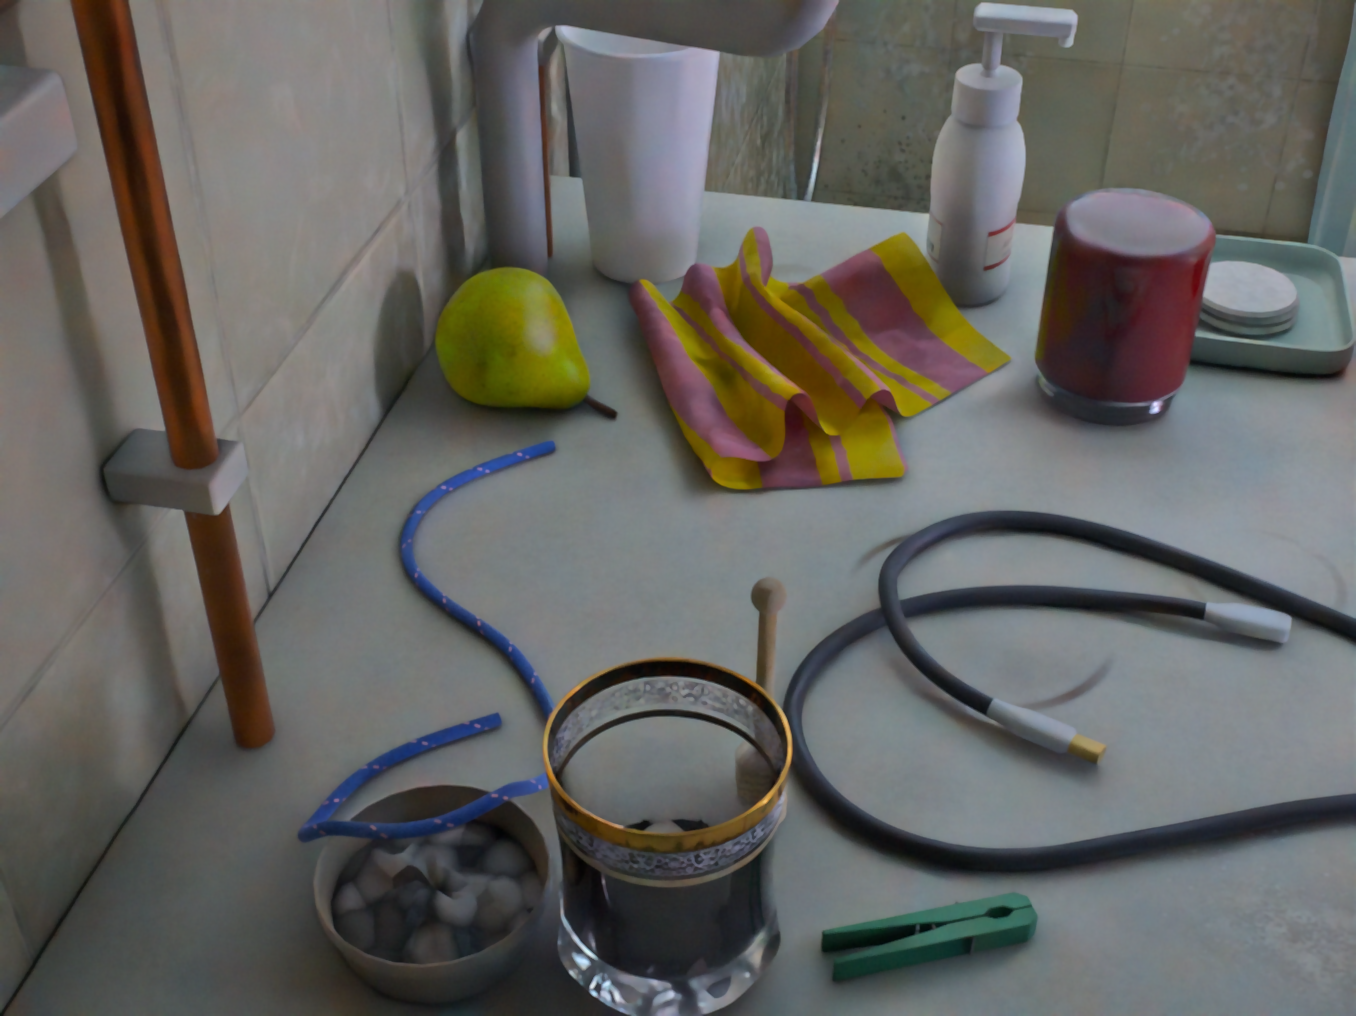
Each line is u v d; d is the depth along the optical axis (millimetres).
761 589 557
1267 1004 557
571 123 1039
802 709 662
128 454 574
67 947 574
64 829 579
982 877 600
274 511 717
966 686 662
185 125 597
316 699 672
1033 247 972
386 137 786
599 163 893
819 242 976
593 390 851
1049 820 621
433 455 805
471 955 538
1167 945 576
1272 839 614
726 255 963
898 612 692
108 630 591
